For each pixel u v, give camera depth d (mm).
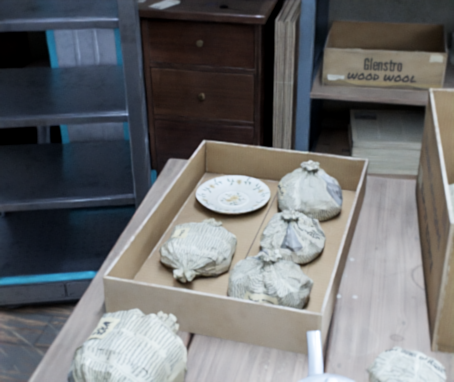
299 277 1027
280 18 2543
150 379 830
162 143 2768
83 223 2488
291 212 1155
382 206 1303
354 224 1209
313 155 1328
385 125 2847
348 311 1058
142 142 2044
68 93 2133
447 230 909
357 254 1179
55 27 1873
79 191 2168
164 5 2512
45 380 950
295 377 948
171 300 1003
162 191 1357
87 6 1966
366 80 2604
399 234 1227
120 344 845
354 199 1188
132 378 828
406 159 2752
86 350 847
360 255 1176
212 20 2447
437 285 964
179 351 887
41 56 3357
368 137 2760
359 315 1051
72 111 2024
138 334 864
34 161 2333
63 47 2283
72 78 2232
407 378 893
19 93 2135
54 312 2315
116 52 2303
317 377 771
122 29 1881
